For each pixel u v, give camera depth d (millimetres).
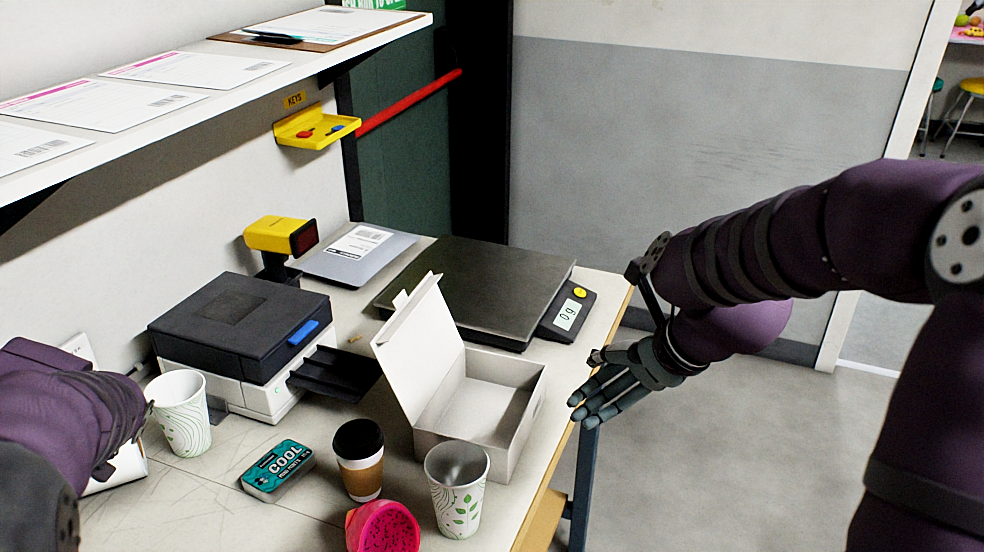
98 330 1048
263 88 918
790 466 2207
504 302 1261
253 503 929
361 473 886
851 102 2132
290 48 1061
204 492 945
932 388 300
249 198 1302
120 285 1068
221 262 1267
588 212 2665
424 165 2512
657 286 644
